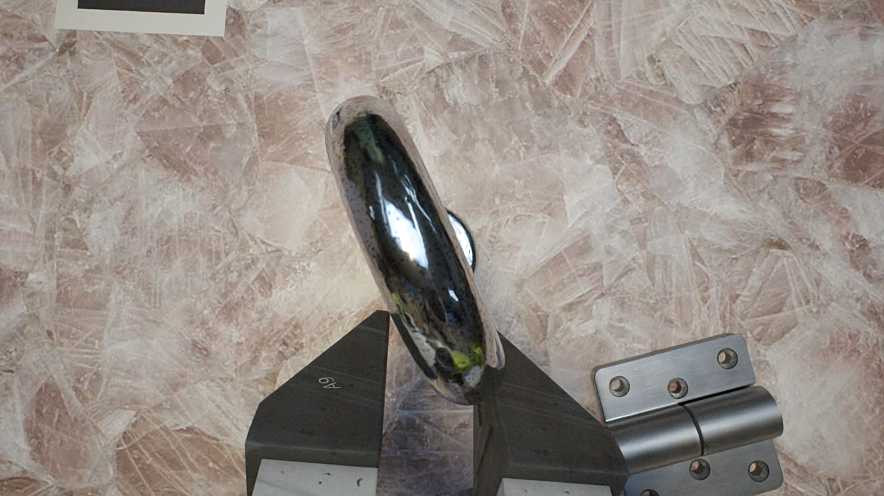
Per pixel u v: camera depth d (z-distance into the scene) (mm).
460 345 103
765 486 263
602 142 282
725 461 264
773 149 281
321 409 125
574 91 283
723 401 257
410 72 284
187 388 274
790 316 276
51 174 281
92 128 282
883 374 274
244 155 281
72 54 285
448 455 272
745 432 251
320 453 116
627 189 280
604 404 265
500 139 282
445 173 281
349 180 103
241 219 279
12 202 280
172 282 277
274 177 281
